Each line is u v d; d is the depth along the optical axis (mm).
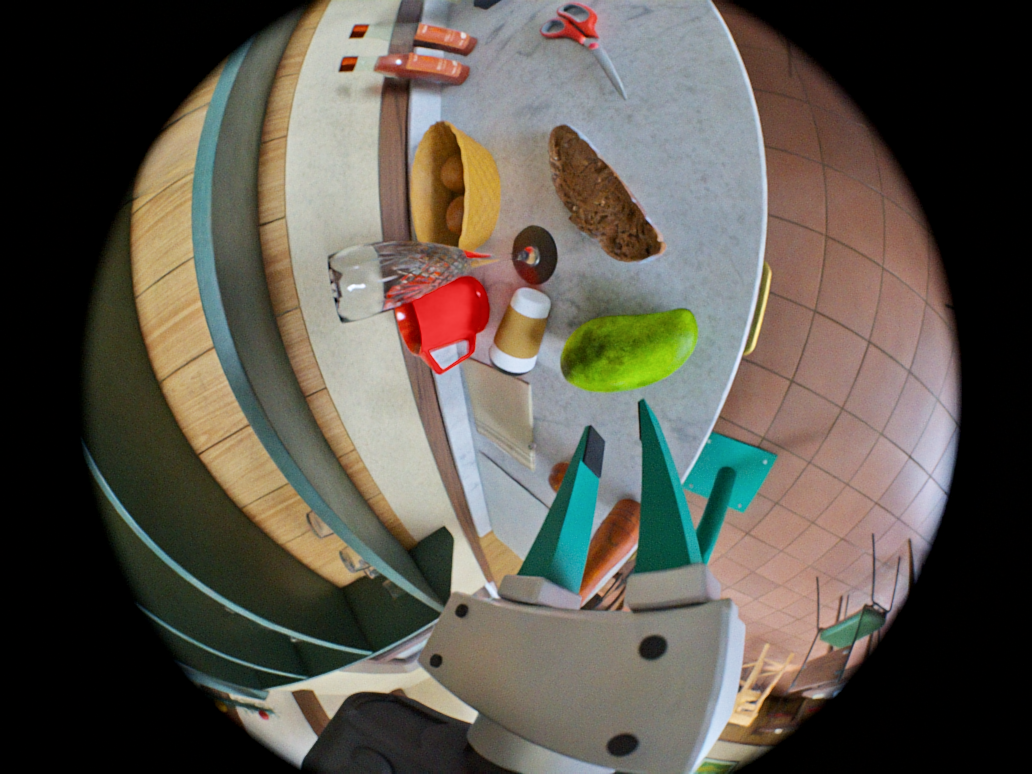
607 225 198
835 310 395
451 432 616
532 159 226
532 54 126
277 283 262
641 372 201
